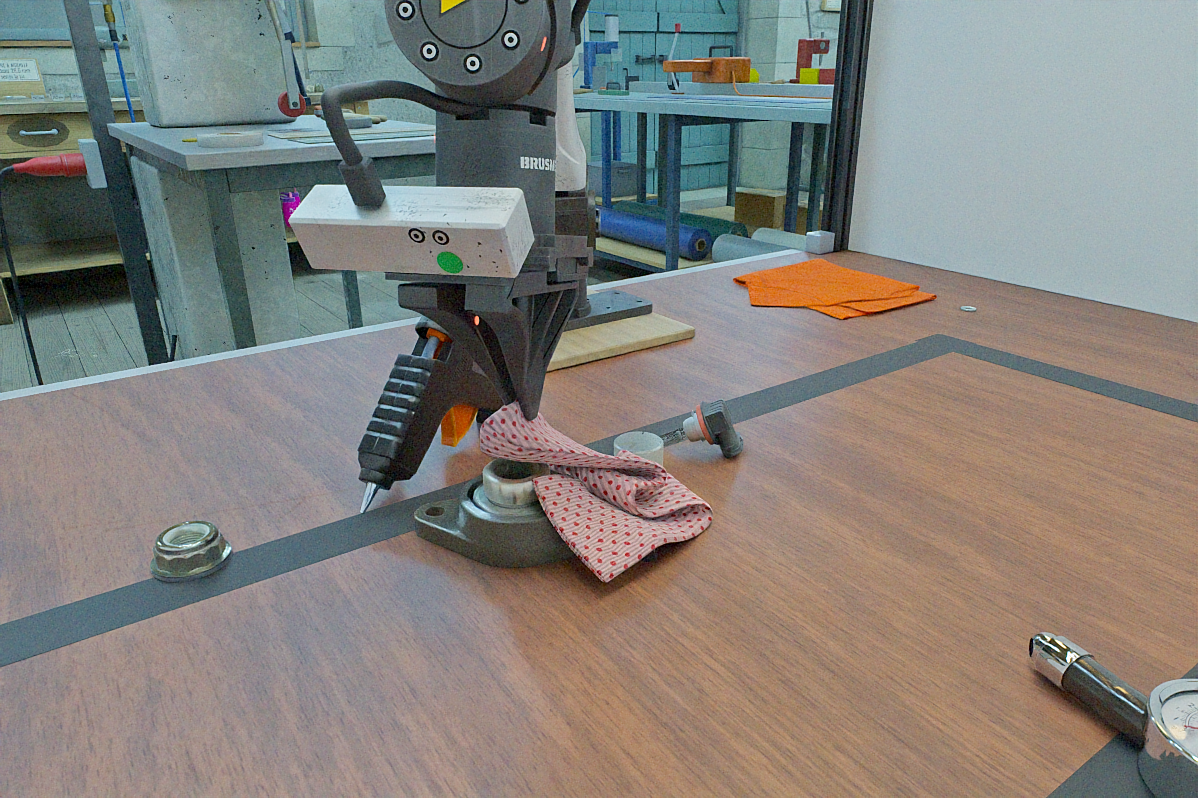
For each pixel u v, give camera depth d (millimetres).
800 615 402
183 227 2050
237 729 337
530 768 316
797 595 417
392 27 296
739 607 408
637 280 1035
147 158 2071
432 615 405
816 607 408
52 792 308
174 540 449
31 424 628
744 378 703
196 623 401
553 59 342
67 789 310
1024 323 840
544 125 379
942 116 1013
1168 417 618
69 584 433
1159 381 686
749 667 368
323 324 3455
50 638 391
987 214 994
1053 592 417
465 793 306
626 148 6416
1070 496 508
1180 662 368
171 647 385
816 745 326
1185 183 818
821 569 438
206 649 383
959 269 1041
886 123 1079
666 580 430
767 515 491
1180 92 804
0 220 2294
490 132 364
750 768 315
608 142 4673
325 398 671
